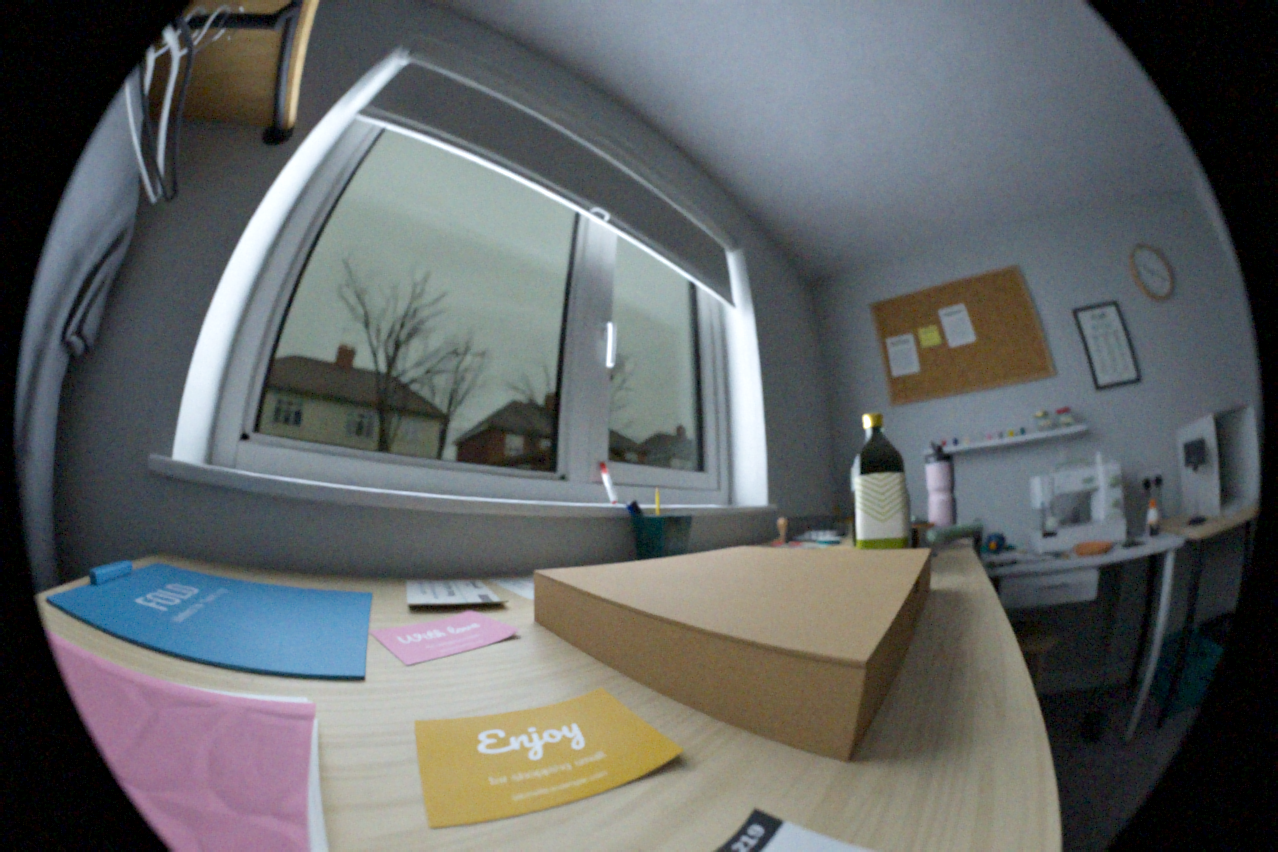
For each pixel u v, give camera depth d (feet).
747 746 0.391
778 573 0.977
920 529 1.707
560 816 0.252
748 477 3.937
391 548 1.347
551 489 2.528
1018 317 3.387
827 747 0.334
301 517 1.081
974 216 3.619
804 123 3.074
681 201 3.664
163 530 0.565
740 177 4.136
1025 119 1.557
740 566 1.142
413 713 0.404
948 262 4.308
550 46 2.246
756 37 2.068
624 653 0.671
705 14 1.881
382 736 0.320
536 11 1.796
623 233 2.988
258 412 1.306
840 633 0.446
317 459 1.485
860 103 2.563
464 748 0.350
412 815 0.196
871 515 1.462
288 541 1.019
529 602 1.202
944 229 4.160
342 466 1.585
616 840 0.221
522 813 0.247
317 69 0.905
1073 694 1.636
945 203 3.625
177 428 0.675
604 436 2.989
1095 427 2.378
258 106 0.633
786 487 4.120
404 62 1.531
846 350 5.756
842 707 0.340
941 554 1.663
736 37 2.109
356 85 1.167
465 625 0.865
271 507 0.988
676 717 0.492
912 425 4.757
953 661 0.484
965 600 0.814
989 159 2.492
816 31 1.822
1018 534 3.214
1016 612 2.952
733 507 3.078
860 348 5.556
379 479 1.729
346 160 1.556
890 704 0.417
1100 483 1.808
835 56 2.057
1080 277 2.417
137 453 0.492
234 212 0.799
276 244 1.284
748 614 0.600
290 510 1.049
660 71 2.625
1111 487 1.660
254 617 0.488
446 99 1.825
